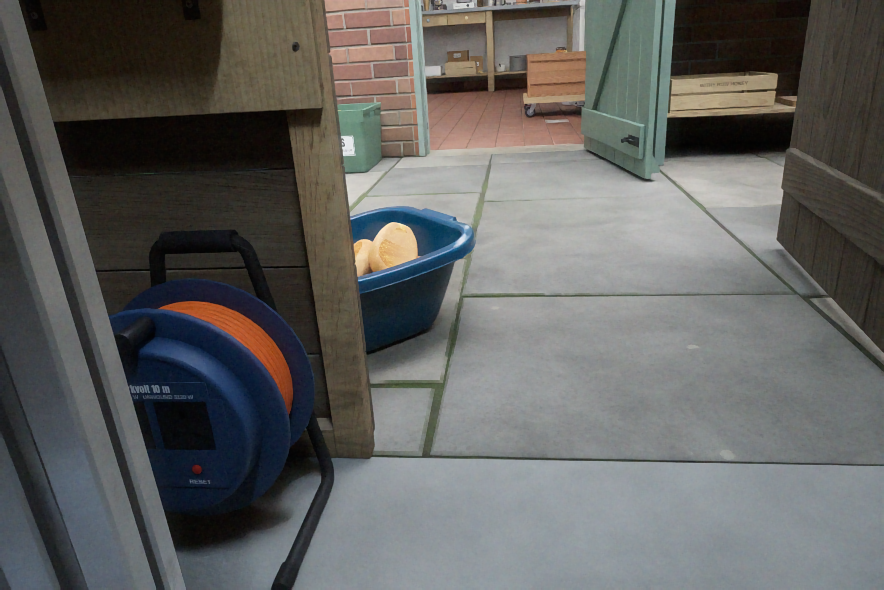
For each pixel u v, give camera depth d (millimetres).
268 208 714
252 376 574
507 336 1111
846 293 1066
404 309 1060
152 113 646
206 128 688
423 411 897
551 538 653
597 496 709
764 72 2507
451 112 5086
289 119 645
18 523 201
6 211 167
